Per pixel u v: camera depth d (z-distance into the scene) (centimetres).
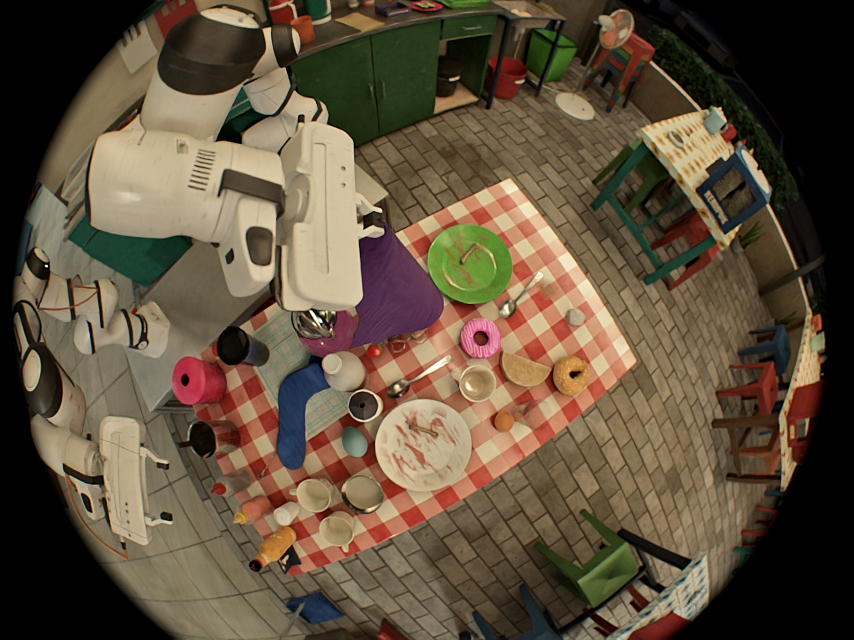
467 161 186.4
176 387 64.6
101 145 11.3
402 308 58.5
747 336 163.8
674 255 176.8
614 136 203.0
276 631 107.0
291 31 39.1
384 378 79.9
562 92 213.8
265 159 22.1
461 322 84.1
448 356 81.4
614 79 219.4
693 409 149.8
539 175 186.0
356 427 76.5
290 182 29.5
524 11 141.5
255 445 73.9
